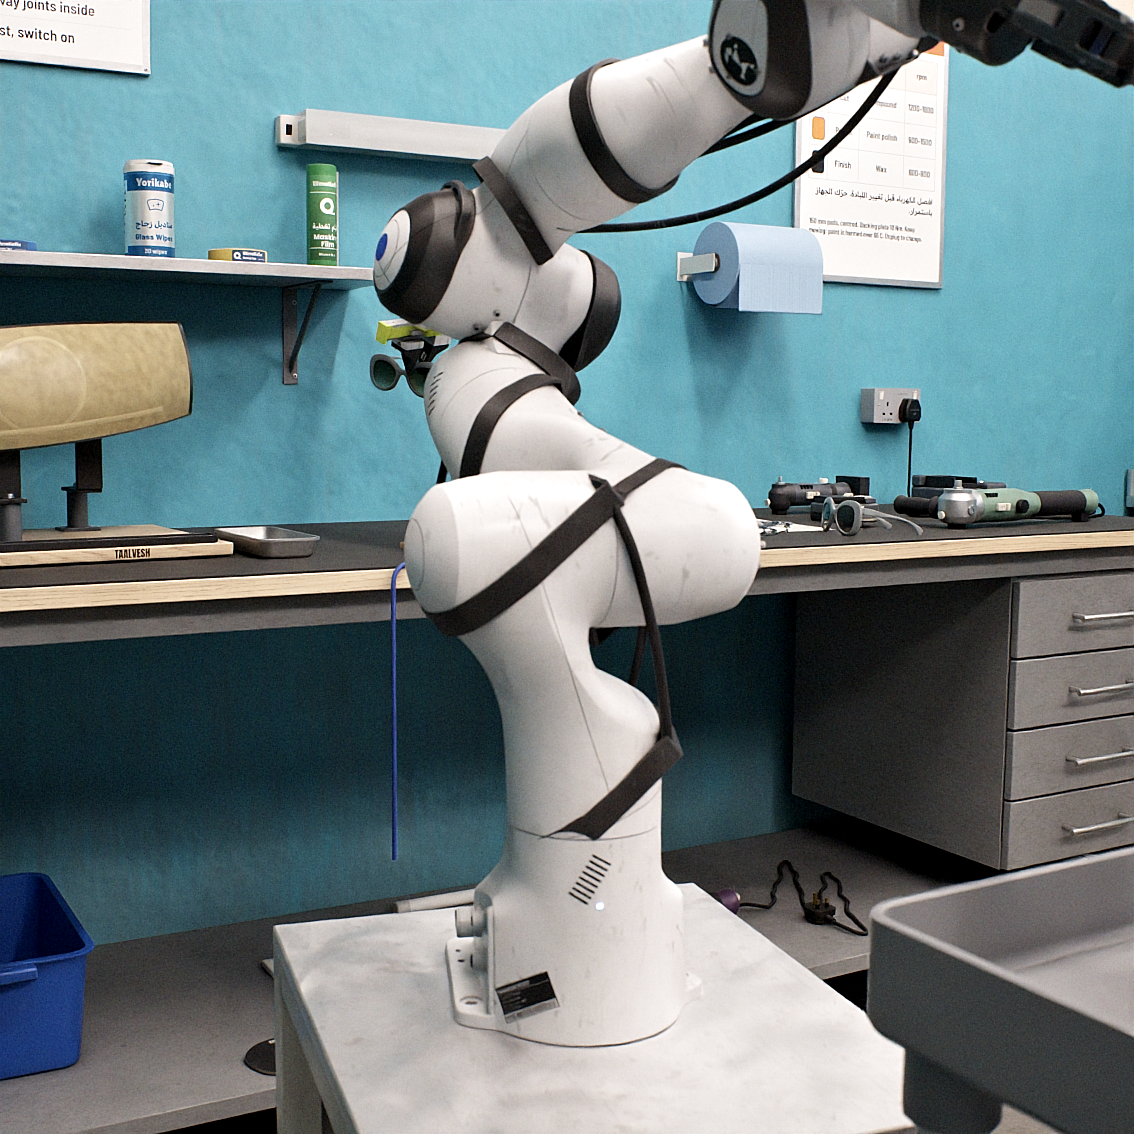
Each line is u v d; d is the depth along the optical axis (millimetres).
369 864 2914
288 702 2799
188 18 2584
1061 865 747
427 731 2949
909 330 3472
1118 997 690
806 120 3252
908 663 2971
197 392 2657
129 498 2615
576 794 995
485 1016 1025
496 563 956
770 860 3147
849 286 3371
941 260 3485
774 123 1110
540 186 1140
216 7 2606
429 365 2476
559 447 1084
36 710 2570
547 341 1233
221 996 2396
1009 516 2817
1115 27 723
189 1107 2015
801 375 3327
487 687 3007
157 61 2565
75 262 2320
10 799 2561
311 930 1215
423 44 2806
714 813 3323
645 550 989
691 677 3255
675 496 1011
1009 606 2727
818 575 2477
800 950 2624
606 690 997
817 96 916
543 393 1128
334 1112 966
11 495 2039
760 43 890
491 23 2871
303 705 2814
